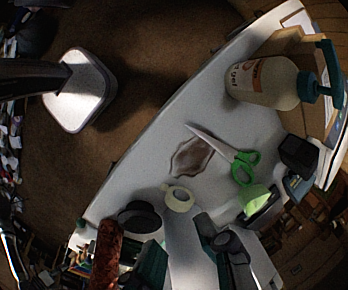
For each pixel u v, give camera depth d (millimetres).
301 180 293
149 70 765
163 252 88
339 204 456
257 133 233
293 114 169
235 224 389
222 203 309
